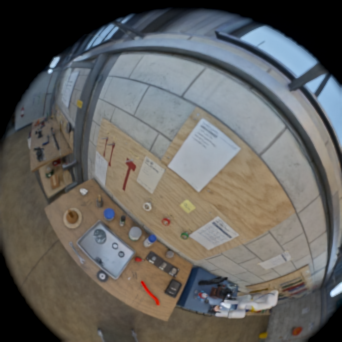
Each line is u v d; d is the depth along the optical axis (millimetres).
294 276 633
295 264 578
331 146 165
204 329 966
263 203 470
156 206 758
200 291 827
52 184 887
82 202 759
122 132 554
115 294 487
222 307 760
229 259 824
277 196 422
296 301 1085
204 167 498
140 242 909
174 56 233
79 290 609
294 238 490
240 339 744
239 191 494
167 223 767
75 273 736
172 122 458
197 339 746
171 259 963
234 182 483
